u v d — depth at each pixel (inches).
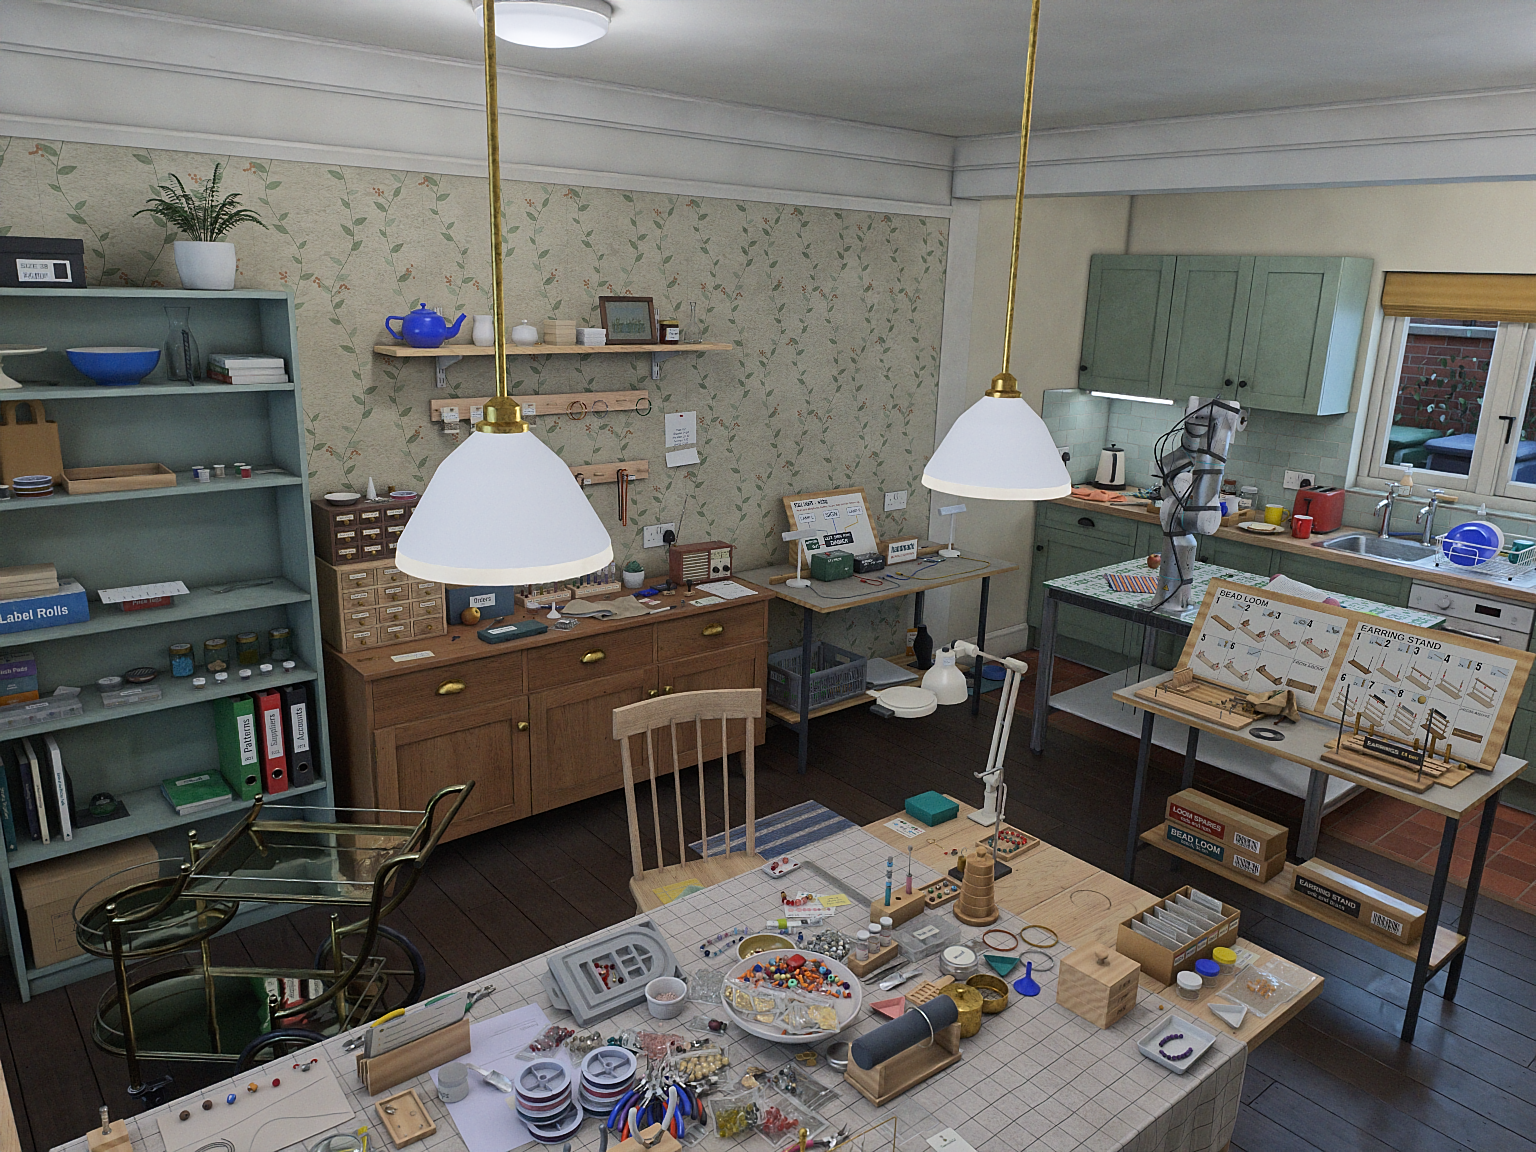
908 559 196.34
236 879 100.83
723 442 178.68
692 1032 73.56
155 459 125.62
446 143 139.87
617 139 154.96
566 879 146.94
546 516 48.21
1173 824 143.62
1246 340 207.26
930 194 196.39
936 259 200.91
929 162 193.54
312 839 108.23
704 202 166.41
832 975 76.14
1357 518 208.51
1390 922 124.62
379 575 137.35
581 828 160.47
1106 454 238.50
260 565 135.55
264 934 132.80
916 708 90.76
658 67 135.29
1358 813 173.24
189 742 134.73
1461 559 178.97
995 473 69.34
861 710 207.76
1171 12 99.76
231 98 123.54
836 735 196.05
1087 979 75.53
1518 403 190.51
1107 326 229.67
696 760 167.14
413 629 141.82
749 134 168.01
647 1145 60.02
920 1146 64.55
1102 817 169.11
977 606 231.25
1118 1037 74.49
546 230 151.08
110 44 114.67
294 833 109.24
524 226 148.92
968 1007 73.59
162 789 130.81
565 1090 65.30
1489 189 184.88
